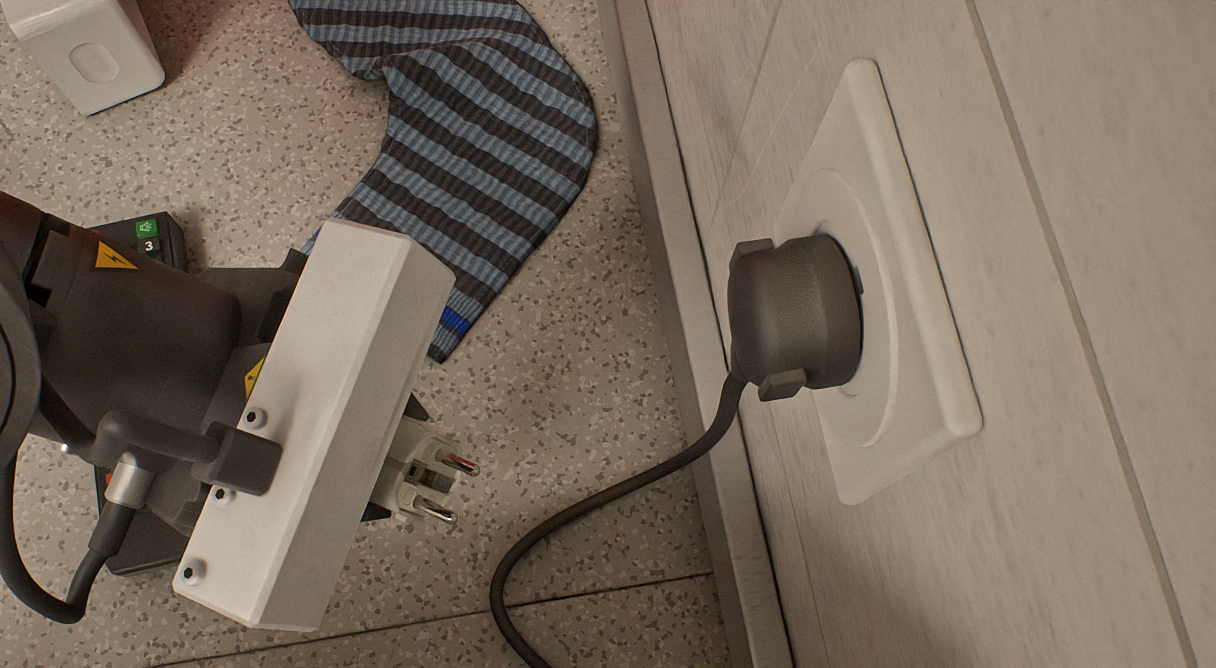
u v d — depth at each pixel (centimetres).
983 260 17.8
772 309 21.9
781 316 21.9
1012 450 17.8
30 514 43.7
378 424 22.4
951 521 21.0
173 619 42.4
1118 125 13.3
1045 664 17.8
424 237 47.4
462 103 49.2
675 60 42.2
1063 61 14.4
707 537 43.6
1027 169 15.8
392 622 42.6
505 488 44.4
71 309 24.4
